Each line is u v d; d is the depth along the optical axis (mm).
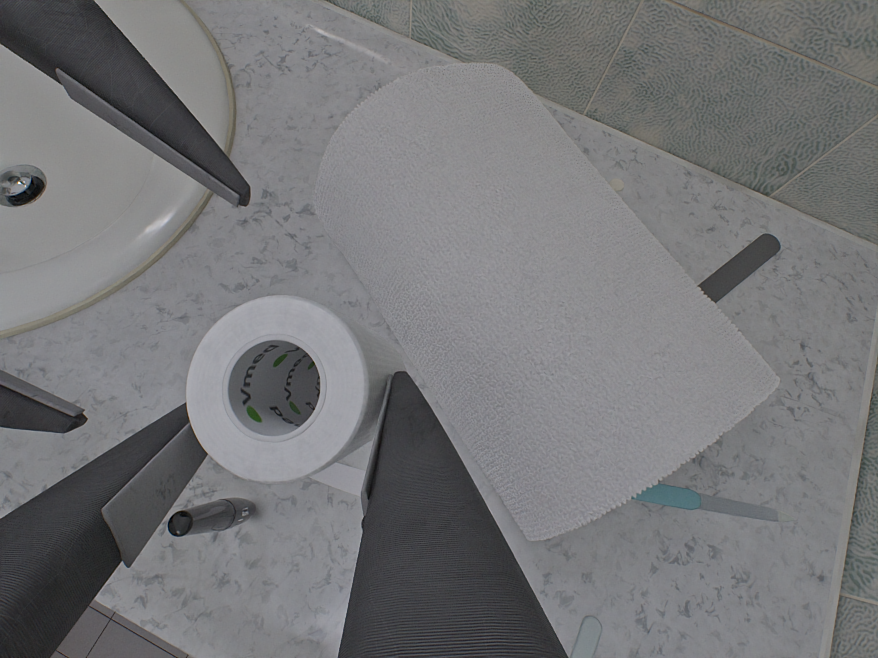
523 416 277
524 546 348
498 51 465
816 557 361
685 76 403
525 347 278
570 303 282
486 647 51
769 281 437
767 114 399
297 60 480
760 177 453
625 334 280
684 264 436
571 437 263
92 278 379
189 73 450
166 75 447
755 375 282
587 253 300
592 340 276
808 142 404
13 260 502
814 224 462
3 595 66
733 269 432
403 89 325
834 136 390
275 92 465
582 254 299
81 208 551
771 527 365
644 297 293
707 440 254
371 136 323
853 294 439
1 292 368
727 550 358
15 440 345
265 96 462
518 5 416
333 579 331
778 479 378
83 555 78
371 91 474
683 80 407
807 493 376
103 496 86
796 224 460
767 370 295
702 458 379
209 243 407
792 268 444
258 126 450
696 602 344
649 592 344
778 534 364
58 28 114
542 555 347
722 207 460
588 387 267
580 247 299
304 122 456
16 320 366
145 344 375
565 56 437
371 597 59
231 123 445
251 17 494
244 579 327
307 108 461
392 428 99
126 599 318
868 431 395
